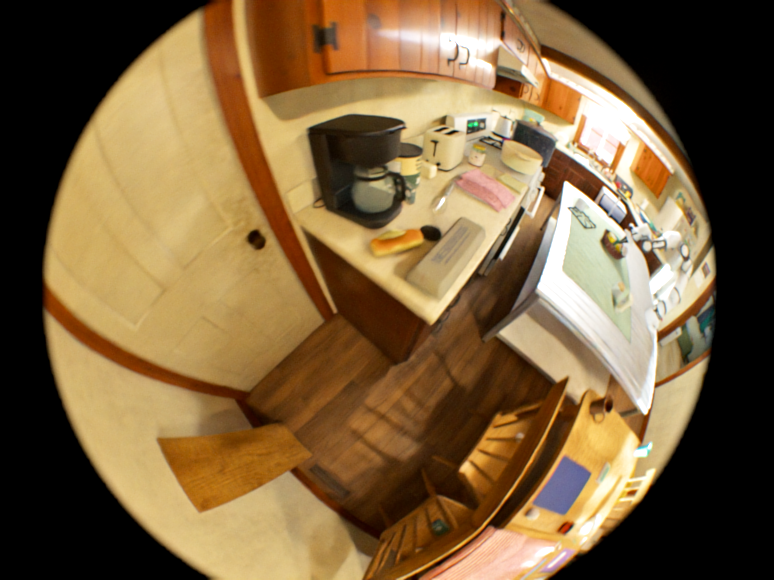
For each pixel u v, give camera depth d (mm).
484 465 609
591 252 869
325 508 698
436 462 958
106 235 186
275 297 960
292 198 672
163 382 526
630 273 784
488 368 1259
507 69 520
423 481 892
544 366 1009
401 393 1212
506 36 280
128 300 327
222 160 405
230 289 713
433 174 829
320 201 759
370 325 1071
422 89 709
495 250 1356
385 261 591
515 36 285
